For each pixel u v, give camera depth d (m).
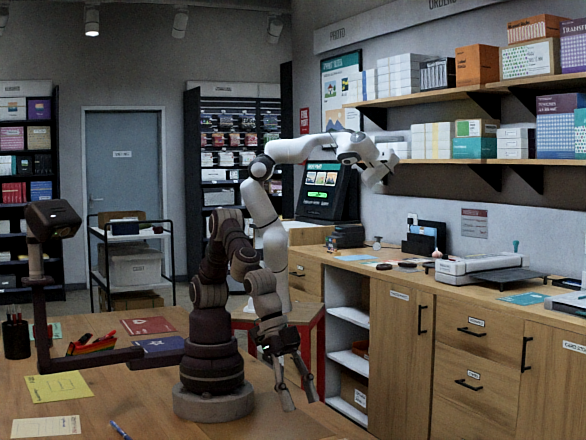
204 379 1.249
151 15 7.254
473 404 2.353
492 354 2.255
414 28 3.605
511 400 2.163
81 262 7.152
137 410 1.302
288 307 2.954
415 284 2.682
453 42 3.307
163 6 7.304
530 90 2.733
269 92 7.881
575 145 2.355
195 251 7.353
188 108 7.344
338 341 3.504
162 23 7.319
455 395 2.452
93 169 7.242
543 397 2.021
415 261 3.232
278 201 8.060
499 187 3.055
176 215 7.591
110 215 4.948
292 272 3.682
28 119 6.521
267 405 1.337
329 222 4.187
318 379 3.138
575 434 1.884
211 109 7.595
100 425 1.215
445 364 2.507
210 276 1.237
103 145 7.269
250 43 7.807
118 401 1.351
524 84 2.574
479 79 2.855
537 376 2.048
